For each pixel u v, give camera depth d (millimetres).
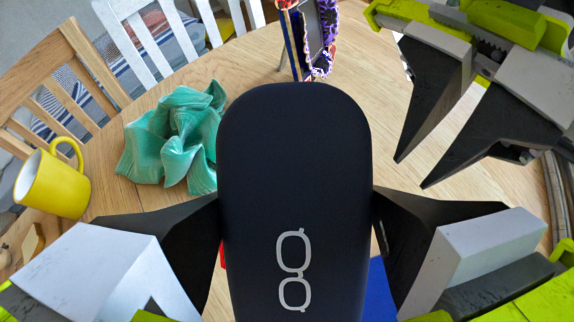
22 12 645
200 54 1129
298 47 195
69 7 908
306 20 193
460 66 70
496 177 195
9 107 223
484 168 202
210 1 1870
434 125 96
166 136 247
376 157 220
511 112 52
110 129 273
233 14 500
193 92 218
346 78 275
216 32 510
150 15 891
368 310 144
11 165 693
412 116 90
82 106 782
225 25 1580
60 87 304
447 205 53
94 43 1188
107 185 226
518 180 188
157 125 220
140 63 405
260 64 299
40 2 705
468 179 199
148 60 920
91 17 1119
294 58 202
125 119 278
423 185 85
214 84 260
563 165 177
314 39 225
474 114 66
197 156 200
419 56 84
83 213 206
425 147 221
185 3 1705
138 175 214
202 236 68
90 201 216
